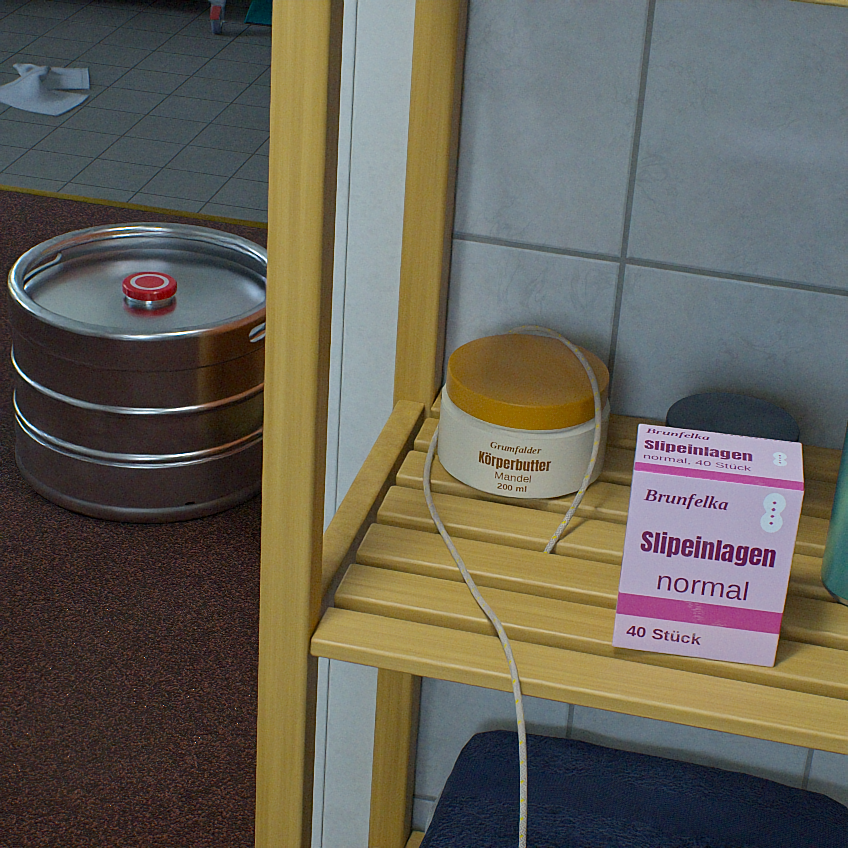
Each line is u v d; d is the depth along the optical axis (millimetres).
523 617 916
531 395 997
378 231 1088
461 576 952
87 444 3020
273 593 881
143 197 4309
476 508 1003
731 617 882
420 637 896
